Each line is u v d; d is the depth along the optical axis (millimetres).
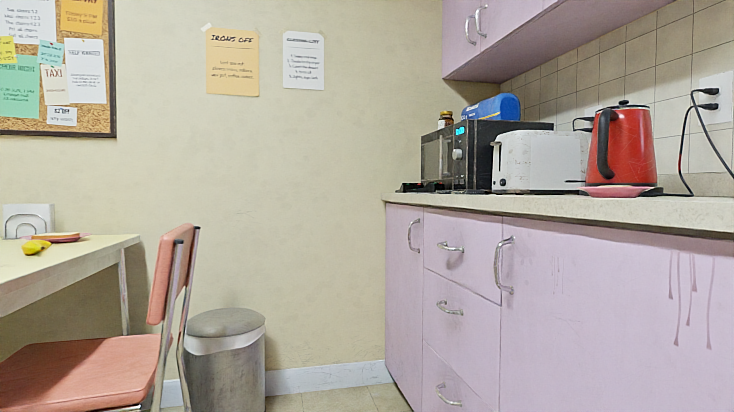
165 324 946
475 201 985
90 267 1285
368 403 1734
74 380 967
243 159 1741
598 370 638
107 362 1068
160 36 1647
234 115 1726
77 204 1600
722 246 459
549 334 753
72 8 1560
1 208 1541
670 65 1141
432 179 1737
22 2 1521
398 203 1752
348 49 1829
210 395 1427
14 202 1550
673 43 1132
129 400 925
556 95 1608
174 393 1699
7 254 1108
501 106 1539
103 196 1621
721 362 460
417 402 1464
